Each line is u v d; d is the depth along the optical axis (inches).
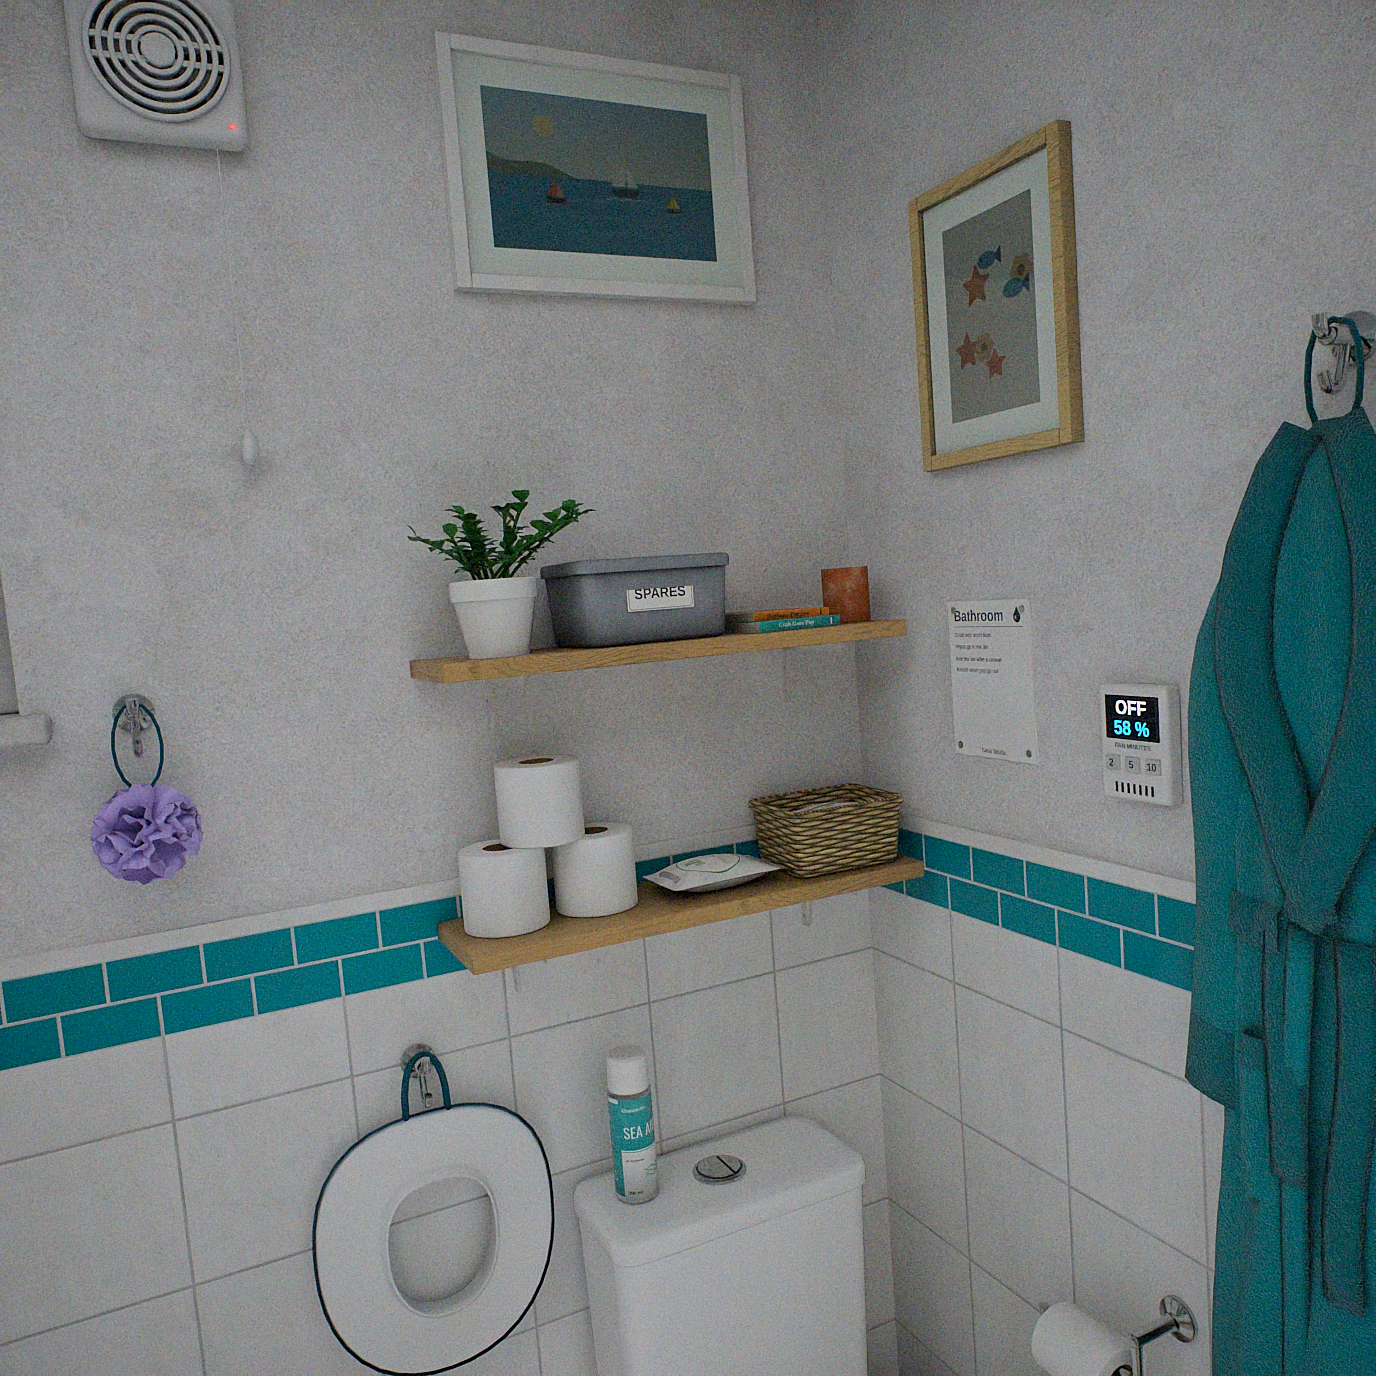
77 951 49.00
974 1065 60.04
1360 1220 37.93
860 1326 59.79
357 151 52.78
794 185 63.11
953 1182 62.85
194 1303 51.80
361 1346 53.81
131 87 47.21
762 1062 64.63
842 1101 67.23
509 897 52.23
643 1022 61.18
